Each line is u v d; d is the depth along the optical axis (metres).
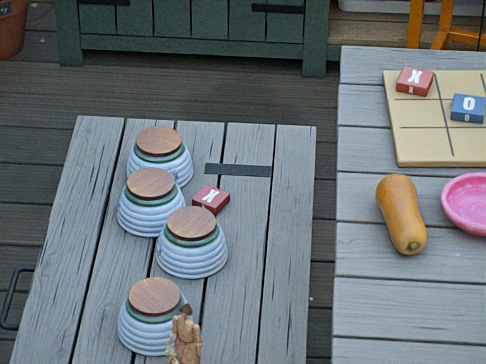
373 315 1.806
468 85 2.197
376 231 1.937
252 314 2.223
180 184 2.468
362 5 3.560
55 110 3.432
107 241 2.359
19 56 3.619
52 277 2.287
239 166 2.522
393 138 2.098
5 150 3.302
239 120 3.408
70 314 2.219
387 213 1.913
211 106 3.453
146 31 3.496
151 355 2.144
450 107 2.149
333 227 3.094
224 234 2.376
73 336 2.181
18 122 3.391
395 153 2.079
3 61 3.600
